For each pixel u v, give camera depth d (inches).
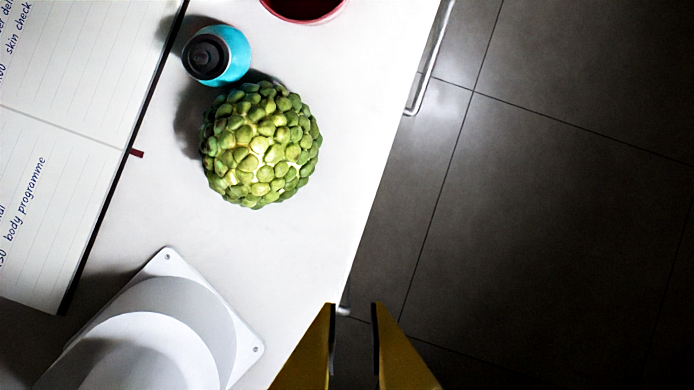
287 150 18.21
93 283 21.01
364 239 56.14
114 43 21.07
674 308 57.02
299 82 21.79
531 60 57.95
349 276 28.54
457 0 58.01
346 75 21.88
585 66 58.15
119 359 17.11
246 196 18.23
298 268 21.36
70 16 21.05
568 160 57.49
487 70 57.70
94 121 20.94
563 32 58.27
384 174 56.61
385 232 56.27
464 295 56.22
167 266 20.96
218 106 19.49
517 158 57.28
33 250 20.47
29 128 20.83
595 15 58.52
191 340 18.20
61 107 20.92
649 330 56.78
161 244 21.20
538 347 56.22
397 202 56.50
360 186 21.64
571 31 58.31
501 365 55.96
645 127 58.03
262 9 21.90
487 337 56.06
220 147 18.04
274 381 7.30
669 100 58.31
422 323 55.88
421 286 56.10
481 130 57.30
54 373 17.96
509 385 55.87
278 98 19.34
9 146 20.74
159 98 21.53
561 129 57.65
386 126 21.83
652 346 56.70
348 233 21.52
